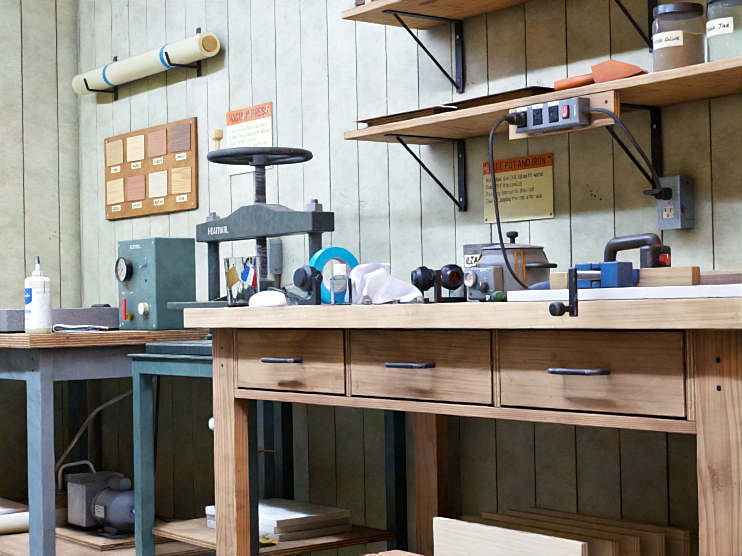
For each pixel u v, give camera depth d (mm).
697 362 1996
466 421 3435
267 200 4164
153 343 3668
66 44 5197
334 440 3890
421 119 3146
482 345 2370
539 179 3217
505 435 3321
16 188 5060
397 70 3652
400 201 3645
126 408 4912
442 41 3504
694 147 2856
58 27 5179
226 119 4343
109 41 5005
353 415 3818
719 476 1965
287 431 3919
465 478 3439
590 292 2100
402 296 2917
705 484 1986
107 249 5026
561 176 3165
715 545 1972
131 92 4871
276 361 2818
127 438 4907
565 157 3155
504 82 3318
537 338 2262
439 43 3514
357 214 3798
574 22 3131
